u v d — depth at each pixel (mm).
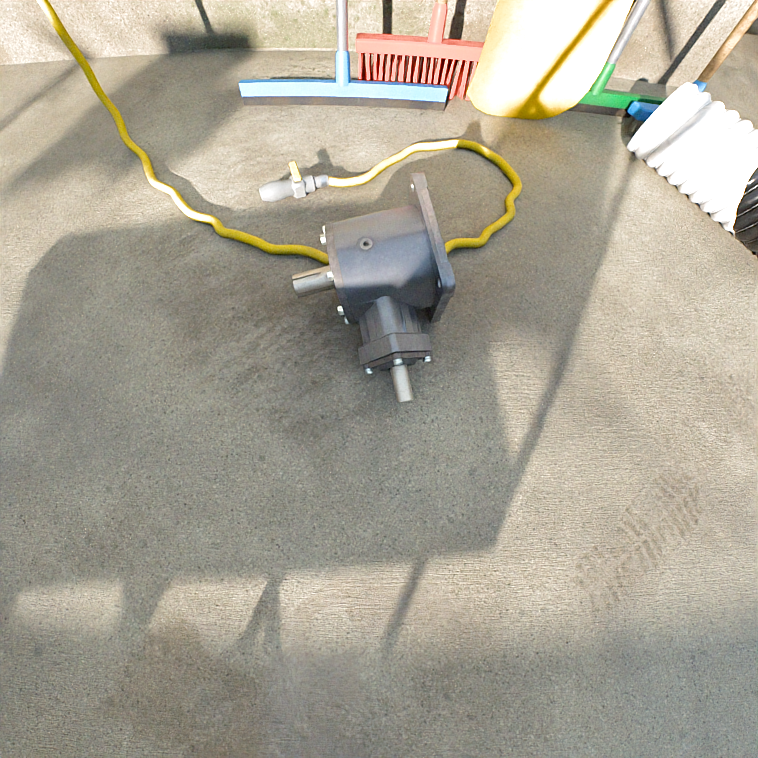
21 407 495
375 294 428
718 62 593
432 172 673
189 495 462
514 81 677
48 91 768
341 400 513
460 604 424
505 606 424
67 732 359
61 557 427
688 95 570
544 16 572
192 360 528
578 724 376
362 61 701
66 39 522
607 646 406
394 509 465
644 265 615
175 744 361
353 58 816
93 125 719
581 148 723
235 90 762
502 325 560
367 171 669
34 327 542
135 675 384
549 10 564
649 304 585
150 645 397
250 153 683
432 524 459
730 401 526
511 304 574
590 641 408
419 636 411
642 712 379
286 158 679
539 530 457
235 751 361
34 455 471
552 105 705
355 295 427
